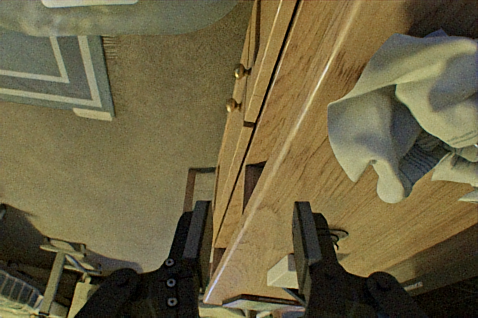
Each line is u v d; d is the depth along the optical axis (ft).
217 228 2.652
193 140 3.801
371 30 0.471
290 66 1.190
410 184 0.627
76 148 4.113
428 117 0.480
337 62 0.532
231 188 2.055
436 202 0.932
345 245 1.284
